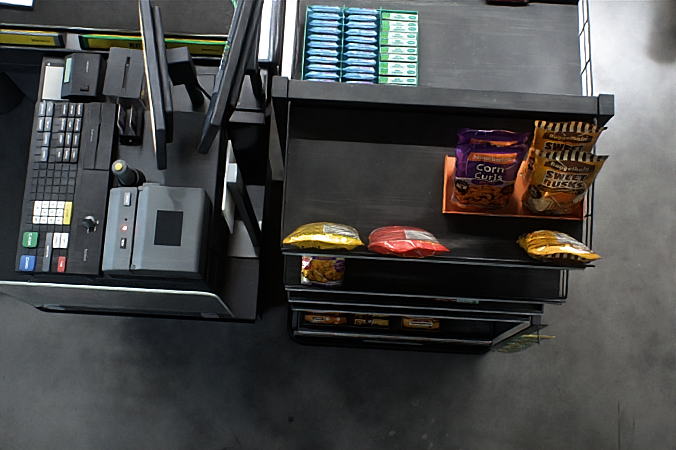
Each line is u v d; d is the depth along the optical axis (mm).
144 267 2147
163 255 2154
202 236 2187
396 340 3079
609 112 1887
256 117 2466
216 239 2406
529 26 2063
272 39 2486
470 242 1945
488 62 2028
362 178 1951
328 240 1751
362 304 2281
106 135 2324
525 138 1783
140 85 2359
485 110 1903
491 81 2012
